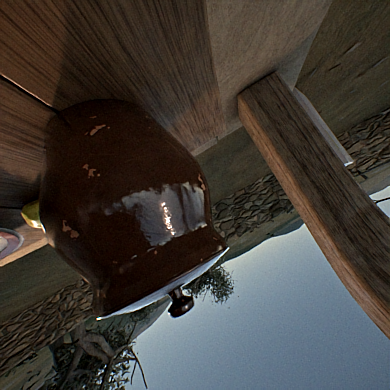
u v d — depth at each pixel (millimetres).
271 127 500
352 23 1623
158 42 167
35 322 5718
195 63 200
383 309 420
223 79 467
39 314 5733
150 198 143
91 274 152
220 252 166
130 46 161
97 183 136
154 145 160
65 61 154
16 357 5601
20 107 170
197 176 179
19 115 175
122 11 146
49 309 5697
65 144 157
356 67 2222
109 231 138
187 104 247
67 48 149
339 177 455
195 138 326
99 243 139
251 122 537
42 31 142
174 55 182
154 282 135
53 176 149
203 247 155
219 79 461
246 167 3541
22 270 2883
